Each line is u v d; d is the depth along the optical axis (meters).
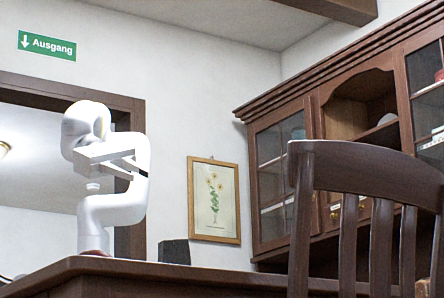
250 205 4.686
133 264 1.633
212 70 4.808
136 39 4.591
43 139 6.333
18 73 4.158
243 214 4.644
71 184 7.369
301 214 1.461
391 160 1.588
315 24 4.793
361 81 4.126
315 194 4.069
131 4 4.514
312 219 4.058
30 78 4.167
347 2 4.350
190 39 4.787
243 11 4.628
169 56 4.676
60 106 4.315
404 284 1.587
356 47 3.950
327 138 4.170
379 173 1.567
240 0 4.515
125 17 4.592
